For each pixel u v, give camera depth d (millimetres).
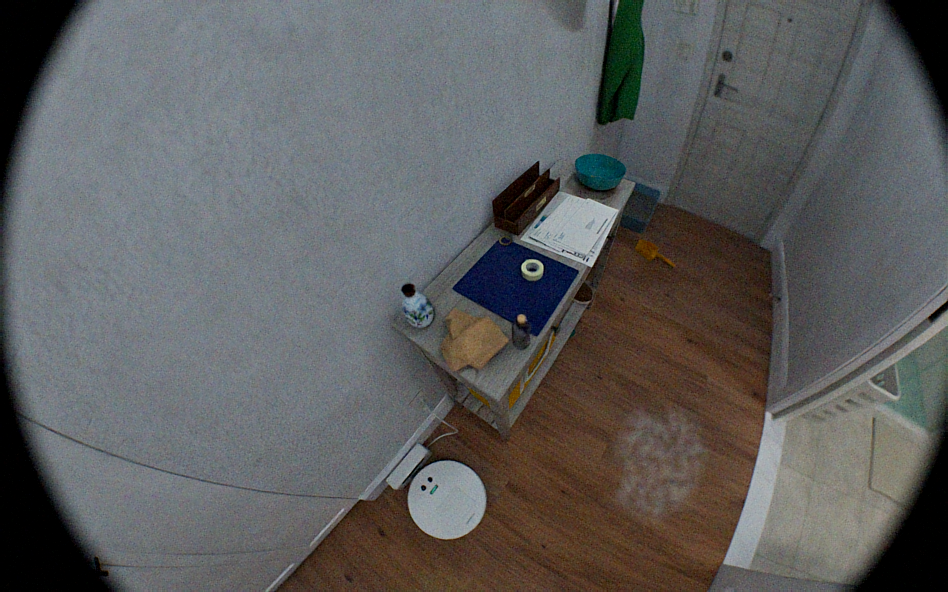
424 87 489
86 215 154
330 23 301
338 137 404
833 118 909
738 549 676
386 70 411
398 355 789
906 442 572
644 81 1598
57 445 129
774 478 817
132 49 133
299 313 473
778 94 1090
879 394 541
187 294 293
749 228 1734
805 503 687
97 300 184
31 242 101
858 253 712
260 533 547
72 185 131
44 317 123
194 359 323
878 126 596
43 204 106
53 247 126
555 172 1043
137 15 118
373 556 863
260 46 248
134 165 188
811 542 558
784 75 997
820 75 835
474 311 680
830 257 927
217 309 339
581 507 951
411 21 395
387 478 1014
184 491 333
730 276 1589
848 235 806
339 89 366
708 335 1359
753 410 1052
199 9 168
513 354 600
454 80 538
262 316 411
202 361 335
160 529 283
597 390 1271
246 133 289
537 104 836
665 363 1304
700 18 1105
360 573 810
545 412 1235
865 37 516
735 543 698
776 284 1443
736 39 1055
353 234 510
